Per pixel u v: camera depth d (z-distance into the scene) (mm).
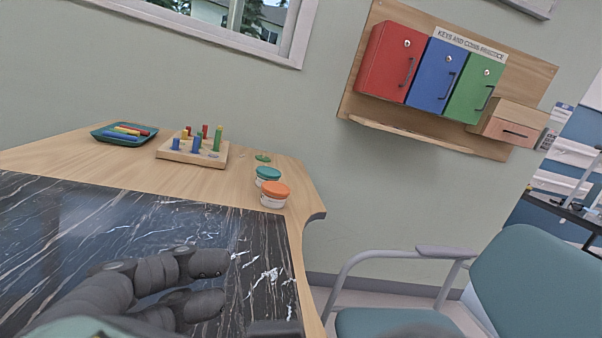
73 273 325
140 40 946
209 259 158
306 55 1052
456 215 1484
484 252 830
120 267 133
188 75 1011
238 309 340
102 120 1022
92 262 347
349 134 1204
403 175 1332
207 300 154
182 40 966
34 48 908
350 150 1234
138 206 491
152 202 516
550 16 1116
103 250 371
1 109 958
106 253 367
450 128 1255
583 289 637
